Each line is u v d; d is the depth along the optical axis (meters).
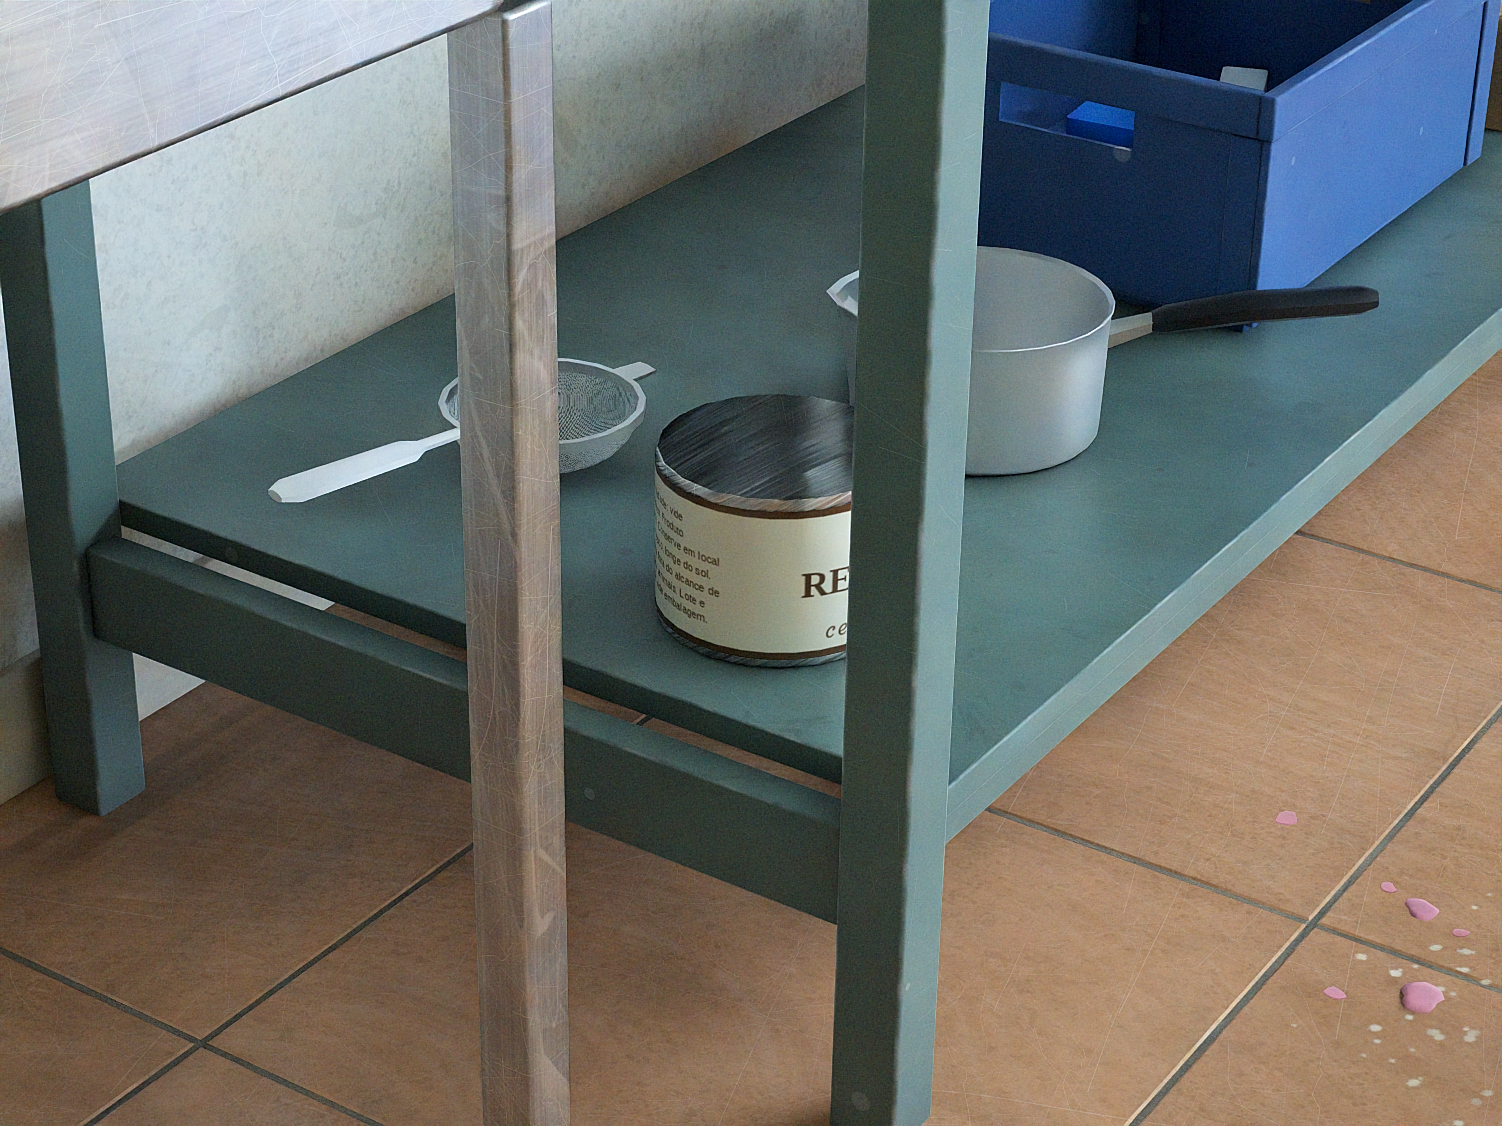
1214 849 1.842
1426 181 2.220
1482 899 1.799
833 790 1.894
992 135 2.063
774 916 1.772
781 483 1.718
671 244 2.148
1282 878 1.815
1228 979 1.724
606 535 1.757
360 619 2.075
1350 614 2.104
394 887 1.793
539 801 1.392
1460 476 2.296
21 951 1.730
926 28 1.302
